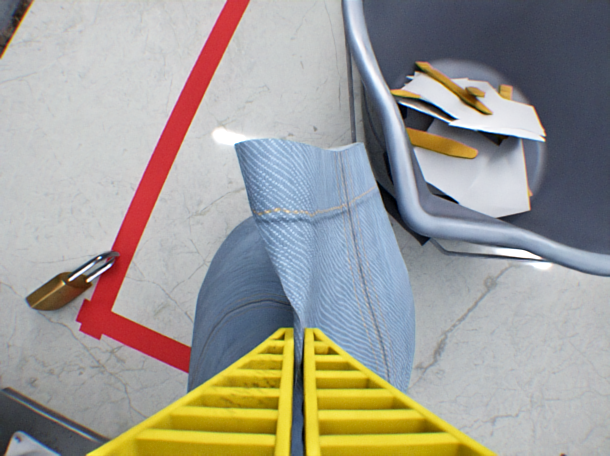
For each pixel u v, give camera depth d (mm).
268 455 82
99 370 472
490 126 402
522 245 221
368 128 353
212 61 521
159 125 510
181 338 479
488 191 467
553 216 436
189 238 493
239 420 90
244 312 229
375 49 408
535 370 479
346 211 179
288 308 225
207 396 98
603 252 239
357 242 185
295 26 529
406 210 222
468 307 487
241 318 224
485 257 371
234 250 327
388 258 208
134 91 516
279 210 130
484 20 455
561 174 470
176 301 484
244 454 82
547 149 500
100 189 499
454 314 486
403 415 91
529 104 510
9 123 509
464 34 478
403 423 90
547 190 481
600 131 423
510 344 482
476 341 483
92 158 504
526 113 445
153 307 483
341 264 169
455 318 486
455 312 487
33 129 508
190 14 530
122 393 469
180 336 479
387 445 82
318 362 116
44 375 470
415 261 493
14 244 489
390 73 489
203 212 497
